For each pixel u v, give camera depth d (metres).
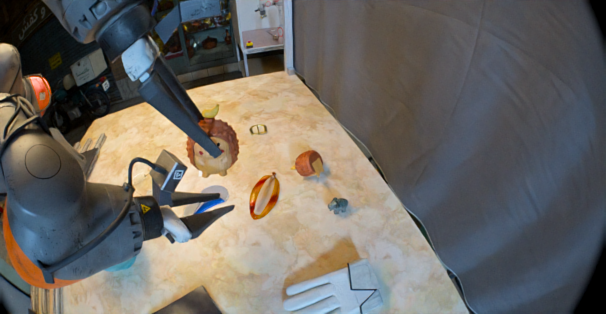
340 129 0.737
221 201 0.511
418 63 0.357
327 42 0.699
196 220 0.274
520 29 0.126
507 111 0.193
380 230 0.439
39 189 0.070
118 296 0.276
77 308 0.192
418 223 0.610
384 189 0.530
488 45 0.191
